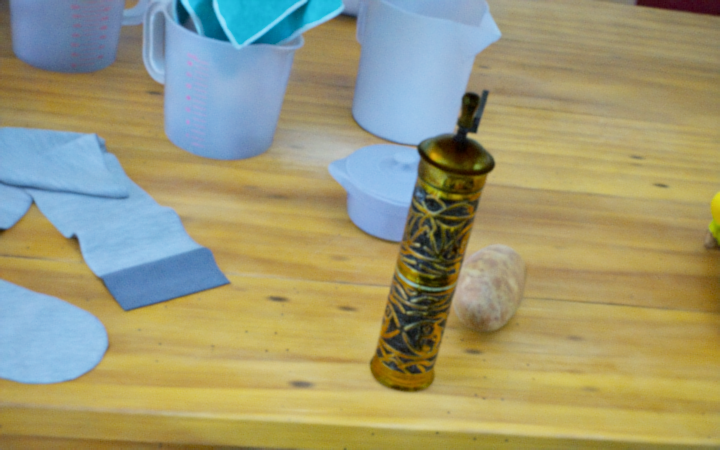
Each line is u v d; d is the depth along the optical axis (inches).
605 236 44.01
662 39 62.61
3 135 41.17
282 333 35.65
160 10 44.42
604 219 45.09
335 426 32.76
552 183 46.79
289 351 34.98
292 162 44.52
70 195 39.56
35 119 43.81
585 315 39.36
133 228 38.13
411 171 41.02
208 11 40.49
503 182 46.14
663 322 39.83
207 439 32.49
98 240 37.26
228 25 39.52
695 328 39.87
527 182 46.49
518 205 44.82
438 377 35.20
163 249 38.04
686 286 42.04
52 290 35.42
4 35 49.20
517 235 42.94
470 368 35.84
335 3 40.57
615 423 34.85
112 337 34.08
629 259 42.92
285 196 42.36
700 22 65.95
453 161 30.47
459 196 30.88
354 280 38.68
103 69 48.20
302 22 40.91
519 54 57.37
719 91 57.93
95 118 44.67
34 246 37.13
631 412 35.43
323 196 42.83
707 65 60.59
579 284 40.90
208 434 32.40
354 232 41.15
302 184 43.28
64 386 32.00
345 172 40.67
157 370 33.22
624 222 45.17
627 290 41.13
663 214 46.26
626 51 60.23
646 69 58.65
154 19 44.94
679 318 40.22
